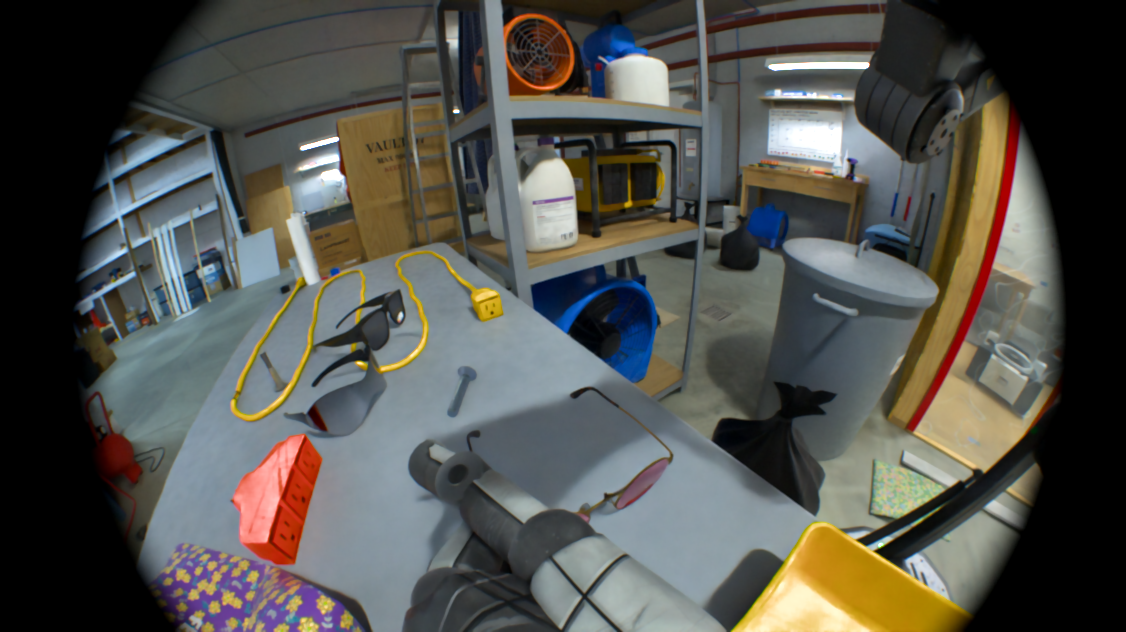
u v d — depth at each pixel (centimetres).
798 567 15.2
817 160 275.9
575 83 82.8
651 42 383.0
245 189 420.5
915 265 172.0
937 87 12.0
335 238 223.7
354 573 17.3
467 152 238.9
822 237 304.3
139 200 252.4
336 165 512.7
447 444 29.3
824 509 79.6
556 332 46.8
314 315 58.8
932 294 56.9
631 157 96.0
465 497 7.9
